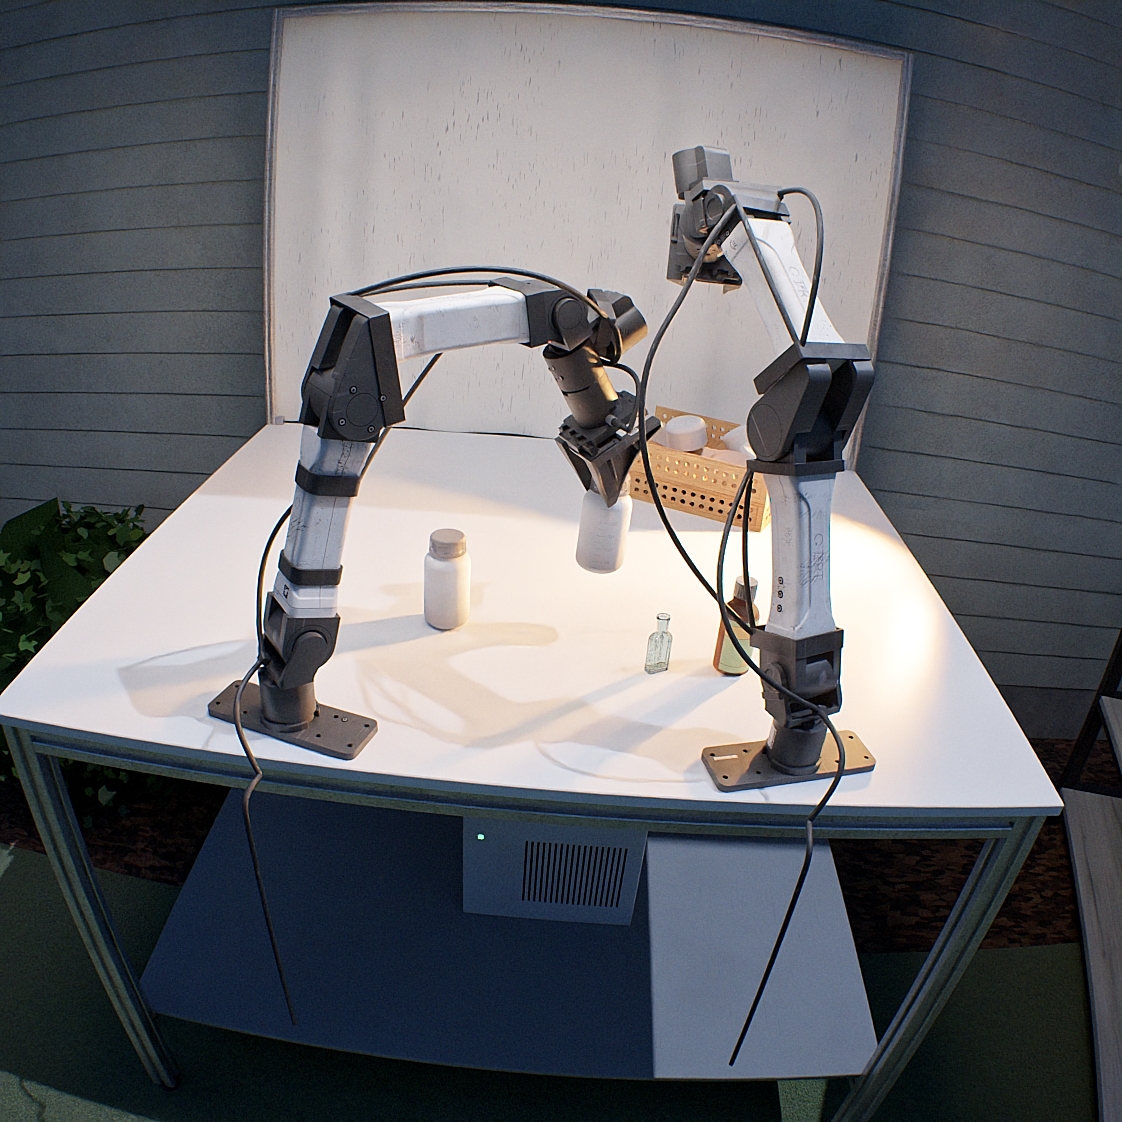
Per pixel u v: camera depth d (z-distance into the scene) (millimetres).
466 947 1525
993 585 2356
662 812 961
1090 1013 1490
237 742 957
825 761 989
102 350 2170
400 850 1734
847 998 1446
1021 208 1882
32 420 2271
